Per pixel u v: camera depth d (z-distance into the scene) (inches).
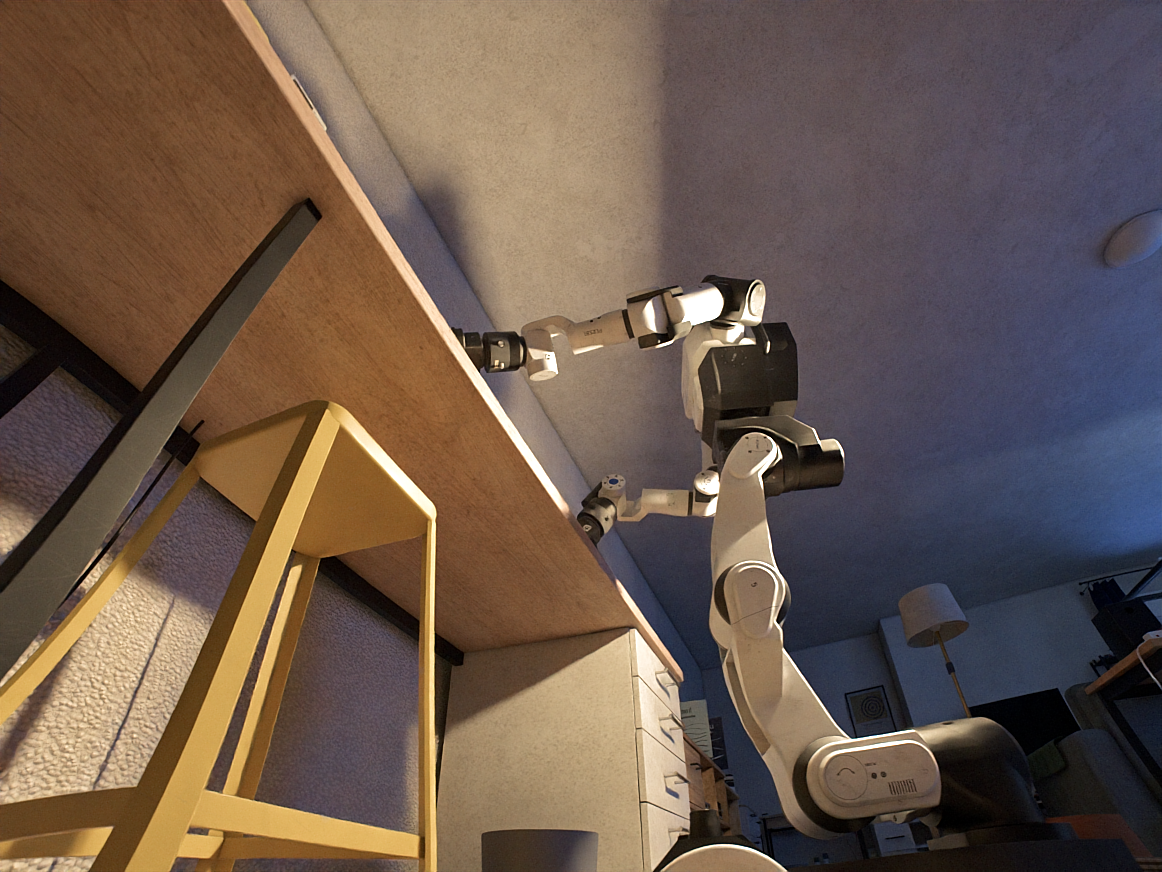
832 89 79.10
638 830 45.90
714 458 53.77
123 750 28.84
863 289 106.25
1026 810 27.38
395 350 32.37
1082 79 77.10
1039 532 179.97
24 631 10.87
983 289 106.03
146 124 22.13
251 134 22.86
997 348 117.62
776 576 38.90
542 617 57.97
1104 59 75.25
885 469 148.10
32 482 28.12
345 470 27.77
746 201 93.08
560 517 44.89
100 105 21.48
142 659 31.26
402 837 19.79
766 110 81.75
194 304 29.13
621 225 96.05
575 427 131.93
